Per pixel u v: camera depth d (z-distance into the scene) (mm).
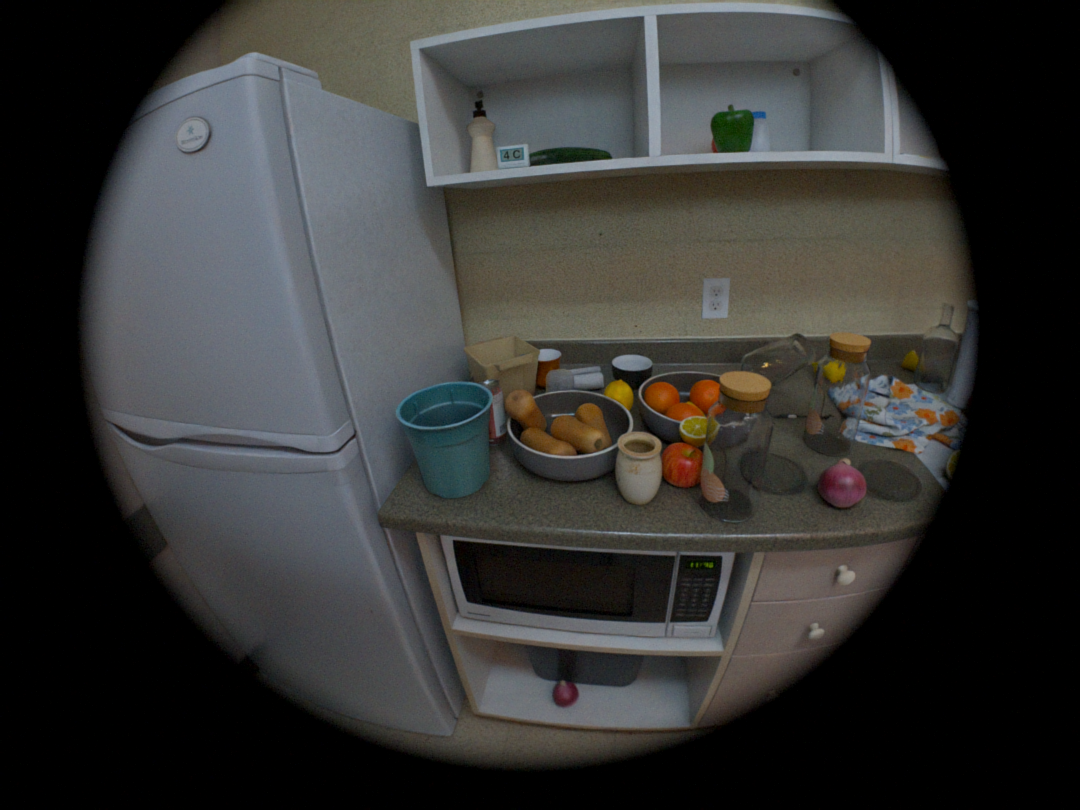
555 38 692
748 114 676
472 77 887
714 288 1026
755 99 859
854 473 525
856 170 872
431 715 843
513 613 737
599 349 1125
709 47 752
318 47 993
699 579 626
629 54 796
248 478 607
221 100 417
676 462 620
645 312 1087
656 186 976
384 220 723
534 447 711
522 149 749
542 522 594
